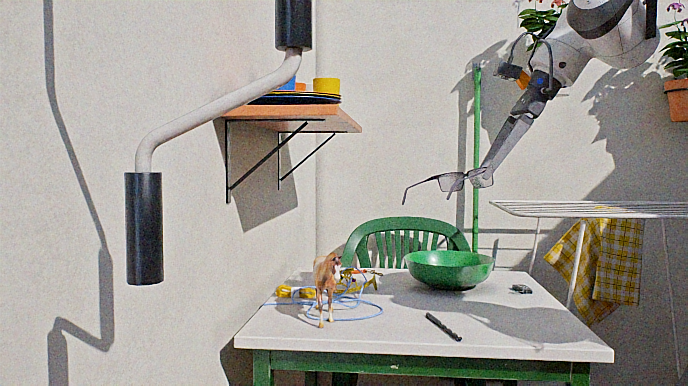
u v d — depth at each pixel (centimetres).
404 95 233.3
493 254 233.2
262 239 145.4
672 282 226.2
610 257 187.3
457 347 102.0
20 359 52.2
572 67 97.3
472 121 230.9
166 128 38.9
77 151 61.2
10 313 50.8
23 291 52.6
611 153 225.8
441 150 233.0
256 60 137.7
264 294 148.1
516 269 232.6
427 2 230.0
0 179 49.4
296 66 37.9
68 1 59.3
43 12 55.1
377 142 235.7
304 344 105.1
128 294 73.1
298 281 154.1
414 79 232.4
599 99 225.0
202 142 100.2
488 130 230.4
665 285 226.6
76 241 61.2
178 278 89.8
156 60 80.9
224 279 113.7
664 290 226.7
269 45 151.3
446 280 138.8
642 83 222.9
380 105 234.6
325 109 102.0
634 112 223.9
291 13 36.7
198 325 99.0
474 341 103.7
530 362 103.7
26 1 52.6
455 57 230.1
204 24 100.7
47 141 55.9
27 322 53.2
